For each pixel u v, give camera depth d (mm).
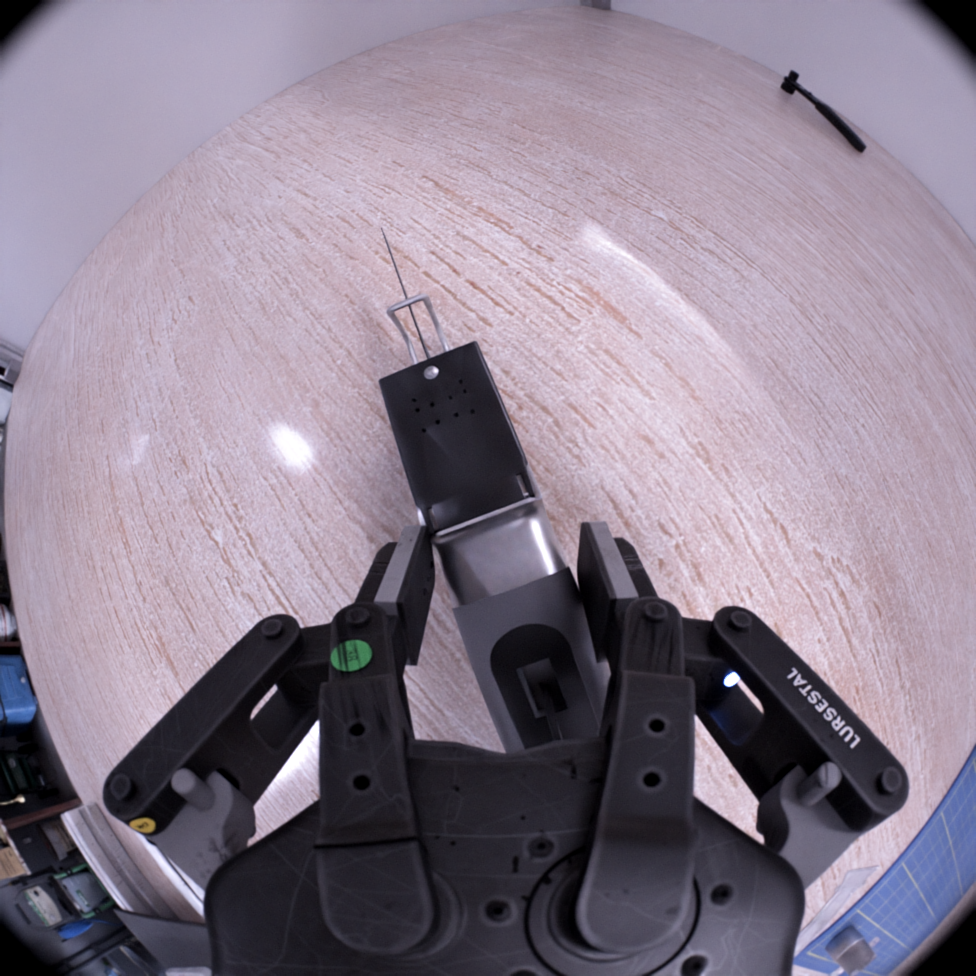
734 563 139
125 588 175
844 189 174
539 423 162
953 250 146
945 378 132
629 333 165
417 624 95
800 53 171
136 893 99
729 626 66
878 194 170
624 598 80
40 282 266
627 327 166
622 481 152
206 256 227
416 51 295
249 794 51
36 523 209
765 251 167
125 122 199
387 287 188
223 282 213
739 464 147
